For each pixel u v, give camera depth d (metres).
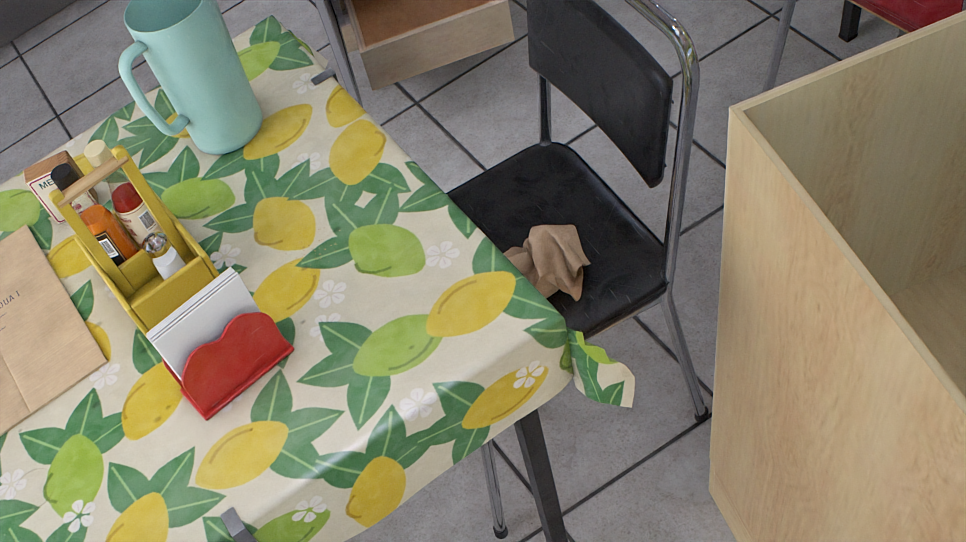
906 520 0.994
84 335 1.255
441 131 2.349
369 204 1.240
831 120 1.057
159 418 1.166
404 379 1.104
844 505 1.147
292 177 1.298
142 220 1.222
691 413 1.847
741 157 1.035
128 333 1.242
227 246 1.268
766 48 2.218
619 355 1.943
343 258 1.209
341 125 1.320
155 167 1.377
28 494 1.164
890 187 1.186
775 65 1.902
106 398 1.202
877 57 0.998
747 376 1.306
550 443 1.892
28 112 2.808
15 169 2.700
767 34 2.237
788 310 1.079
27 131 2.767
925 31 0.995
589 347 1.133
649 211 2.086
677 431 1.837
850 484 1.104
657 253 1.466
